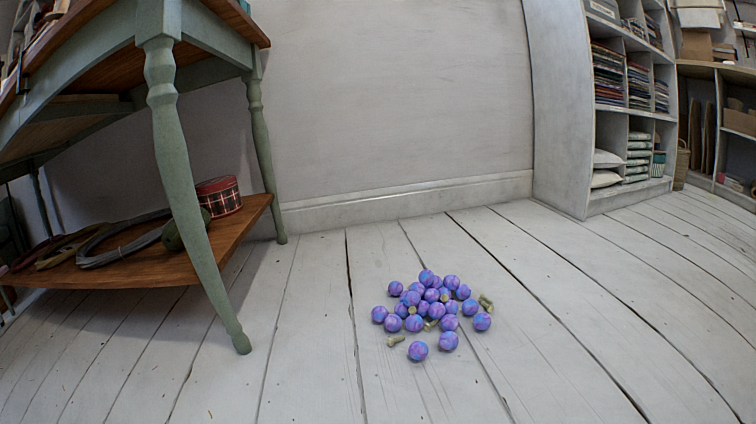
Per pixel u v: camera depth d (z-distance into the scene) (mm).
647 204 828
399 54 863
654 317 327
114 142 781
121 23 221
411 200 1037
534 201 1057
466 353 416
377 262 761
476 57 895
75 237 668
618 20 564
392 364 420
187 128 836
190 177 346
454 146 1006
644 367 245
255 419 316
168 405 306
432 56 878
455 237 847
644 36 613
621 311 387
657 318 320
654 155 839
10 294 381
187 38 340
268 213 980
